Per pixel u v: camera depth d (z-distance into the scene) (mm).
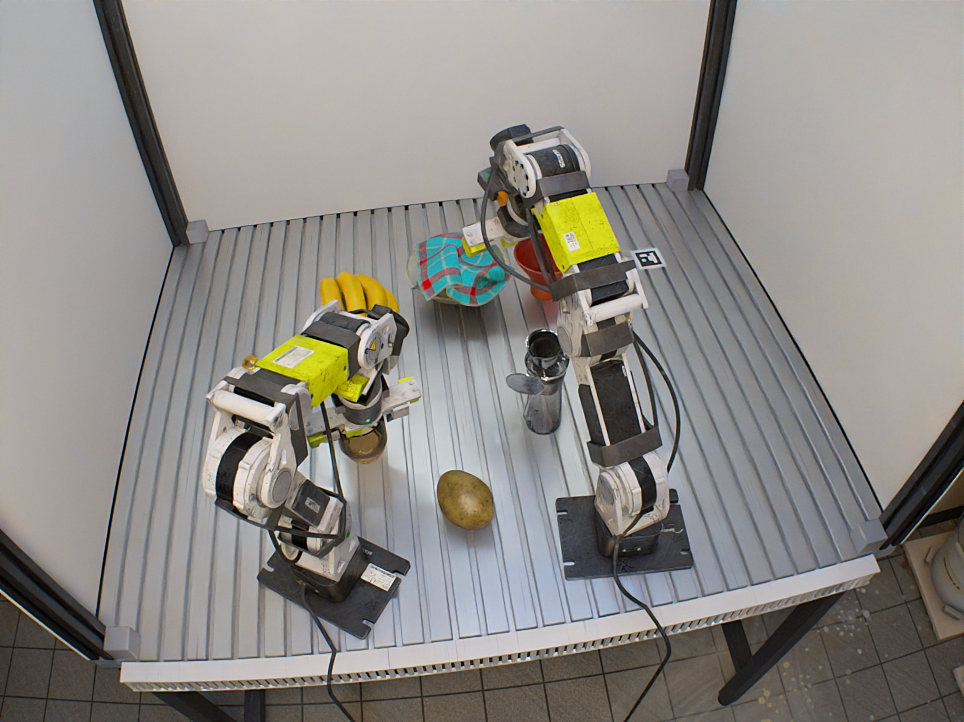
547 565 936
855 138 928
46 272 867
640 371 1170
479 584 931
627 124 1428
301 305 1295
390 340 828
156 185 1313
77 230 973
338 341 744
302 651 852
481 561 942
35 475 781
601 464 857
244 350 1219
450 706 1626
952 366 784
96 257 1040
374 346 777
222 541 961
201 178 1366
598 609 890
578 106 1382
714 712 1584
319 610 883
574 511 982
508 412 1117
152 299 1286
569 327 823
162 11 1089
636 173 1525
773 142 1181
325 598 890
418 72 1279
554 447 1084
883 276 918
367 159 1404
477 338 1228
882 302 929
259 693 1435
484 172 958
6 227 760
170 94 1215
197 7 1100
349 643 861
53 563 785
